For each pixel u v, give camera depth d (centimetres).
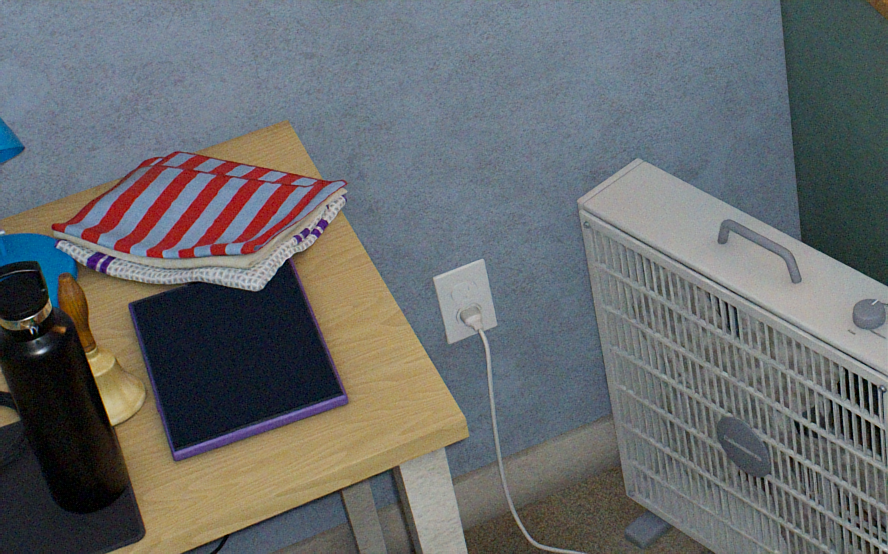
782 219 294.5
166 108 241.1
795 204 294.2
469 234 270.4
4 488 201.4
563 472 297.6
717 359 266.0
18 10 226.7
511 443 292.2
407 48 252.0
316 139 252.6
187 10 236.1
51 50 230.9
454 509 213.5
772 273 248.8
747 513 271.8
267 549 281.4
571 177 273.4
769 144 286.4
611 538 290.9
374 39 249.3
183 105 241.9
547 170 271.0
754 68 278.4
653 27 267.4
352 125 253.9
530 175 270.2
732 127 281.8
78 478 194.1
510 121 264.5
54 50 231.0
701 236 255.5
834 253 285.6
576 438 295.4
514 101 263.2
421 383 208.7
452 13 252.5
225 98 244.0
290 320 216.1
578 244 279.7
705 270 250.5
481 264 273.1
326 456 201.6
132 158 242.3
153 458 203.3
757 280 248.0
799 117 280.3
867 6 247.8
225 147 243.9
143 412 208.7
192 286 221.9
